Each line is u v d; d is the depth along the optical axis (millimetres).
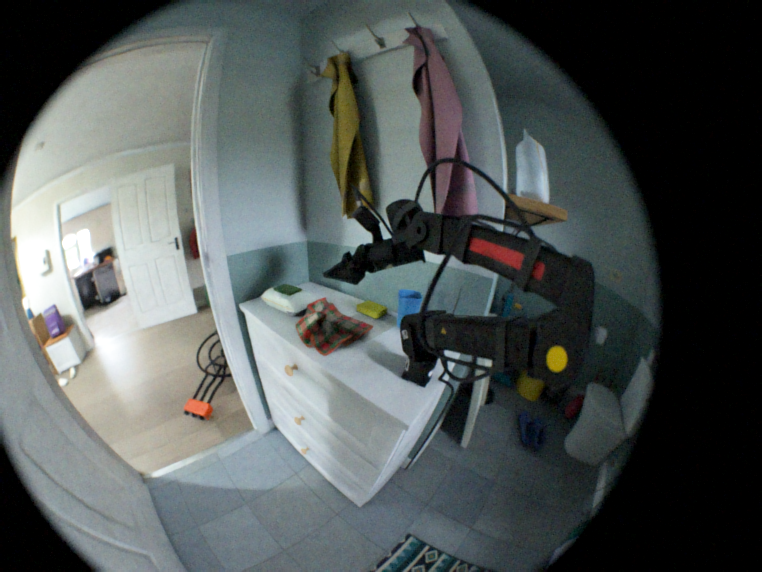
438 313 328
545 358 113
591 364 644
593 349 631
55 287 1136
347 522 616
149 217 1808
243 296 786
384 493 733
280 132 625
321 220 790
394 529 548
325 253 837
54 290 1129
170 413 1139
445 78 203
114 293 3474
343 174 534
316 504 710
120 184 1398
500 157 270
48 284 1032
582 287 72
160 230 1948
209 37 206
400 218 331
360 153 512
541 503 298
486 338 203
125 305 3028
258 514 644
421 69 232
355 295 788
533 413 876
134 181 1500
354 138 500
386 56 289
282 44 383
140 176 1520
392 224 355
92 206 2465
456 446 886
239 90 441
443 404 612
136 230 1760
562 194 621
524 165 293
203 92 366
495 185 135
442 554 349
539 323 130
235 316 770
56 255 1054
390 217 358
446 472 760
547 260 112
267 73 453
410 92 332
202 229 607
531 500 364
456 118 254
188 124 1372
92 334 1880
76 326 1482
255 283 803
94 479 261
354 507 685
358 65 366
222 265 674
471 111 255
